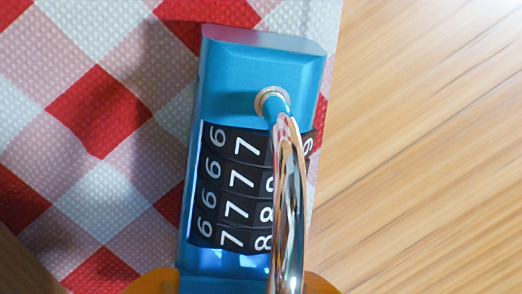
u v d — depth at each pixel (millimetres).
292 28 111
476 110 126
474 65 121
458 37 117
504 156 132
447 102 124
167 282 91
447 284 148
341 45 115
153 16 106
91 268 130
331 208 132
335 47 114
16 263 111
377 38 115
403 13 114
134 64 110
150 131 117
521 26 118
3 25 104
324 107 119
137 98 113
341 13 112
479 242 143
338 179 129
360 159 127
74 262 128
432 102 123
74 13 104
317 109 119
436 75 121
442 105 124
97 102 112
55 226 124
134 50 109
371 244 139
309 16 110
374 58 117
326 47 114
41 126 113
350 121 123
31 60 107
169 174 122
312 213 132
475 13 116
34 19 104
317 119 120
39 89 110
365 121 123
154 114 115
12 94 109
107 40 107
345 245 138
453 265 145
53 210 122
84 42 107
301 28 111
